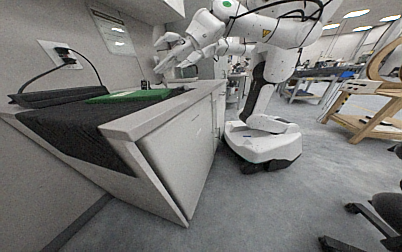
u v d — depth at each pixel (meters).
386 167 0.902
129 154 0.222
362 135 1.099
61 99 0.374
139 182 0.331
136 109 0.276
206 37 0.361
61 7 0.474
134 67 0.816
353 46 8.319
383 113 0.949
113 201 0.770
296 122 1.708
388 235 0.483
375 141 1.203
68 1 0.489
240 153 0.845
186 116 0.398
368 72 1.120
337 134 1.360
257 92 0.700
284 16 0.359
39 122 0.258
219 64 1.299
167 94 0.432
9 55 0.384
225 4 0.337
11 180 0.419
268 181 0.845
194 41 0.370
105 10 0.614
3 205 0.411
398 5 4.455
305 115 1.931
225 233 0.588
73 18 0.509
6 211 0.418
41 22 0.434
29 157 0.449
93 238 0.598
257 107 0.743
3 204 0.411
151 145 0.254
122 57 0.729
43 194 0.496
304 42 0.391
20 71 0.407
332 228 0.584
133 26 0.769
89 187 0.654
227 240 0.563
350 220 0.610
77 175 0.596
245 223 0.622
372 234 0.556
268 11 0.502
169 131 0.312
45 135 0.310
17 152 0.423
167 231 0.608
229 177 0.894
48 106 0.365
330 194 0.737
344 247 0.462
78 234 0.616
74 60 0.468
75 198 0.601
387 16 5.490
